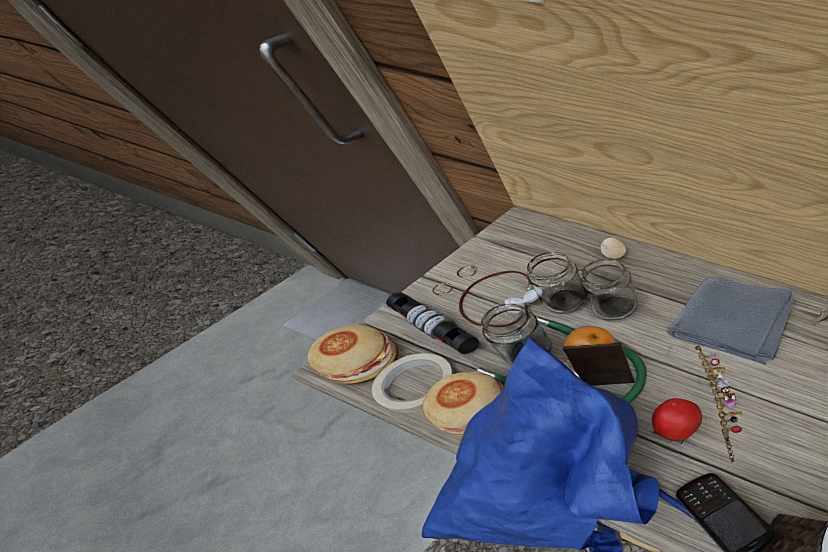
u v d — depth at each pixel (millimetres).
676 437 618
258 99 1088
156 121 1389
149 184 2041
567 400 559
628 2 532
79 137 1879
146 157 1753
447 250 1363
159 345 1827
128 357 1794
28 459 1552
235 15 873
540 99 706
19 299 1979
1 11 1241
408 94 853
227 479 1501
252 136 1260
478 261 879
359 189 1265
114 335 1859
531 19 600
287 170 1352
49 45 1292
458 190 1059
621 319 791
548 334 773
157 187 2030
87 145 1926
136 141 1651
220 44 968
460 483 575
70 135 1906
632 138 696
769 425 671
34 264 2105
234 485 1489
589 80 641
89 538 1401
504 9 604
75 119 1717
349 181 1250
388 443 1568
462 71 723
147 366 1767
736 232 774
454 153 947
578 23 578
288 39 860
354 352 687
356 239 1593
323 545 1378
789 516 560
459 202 1087
